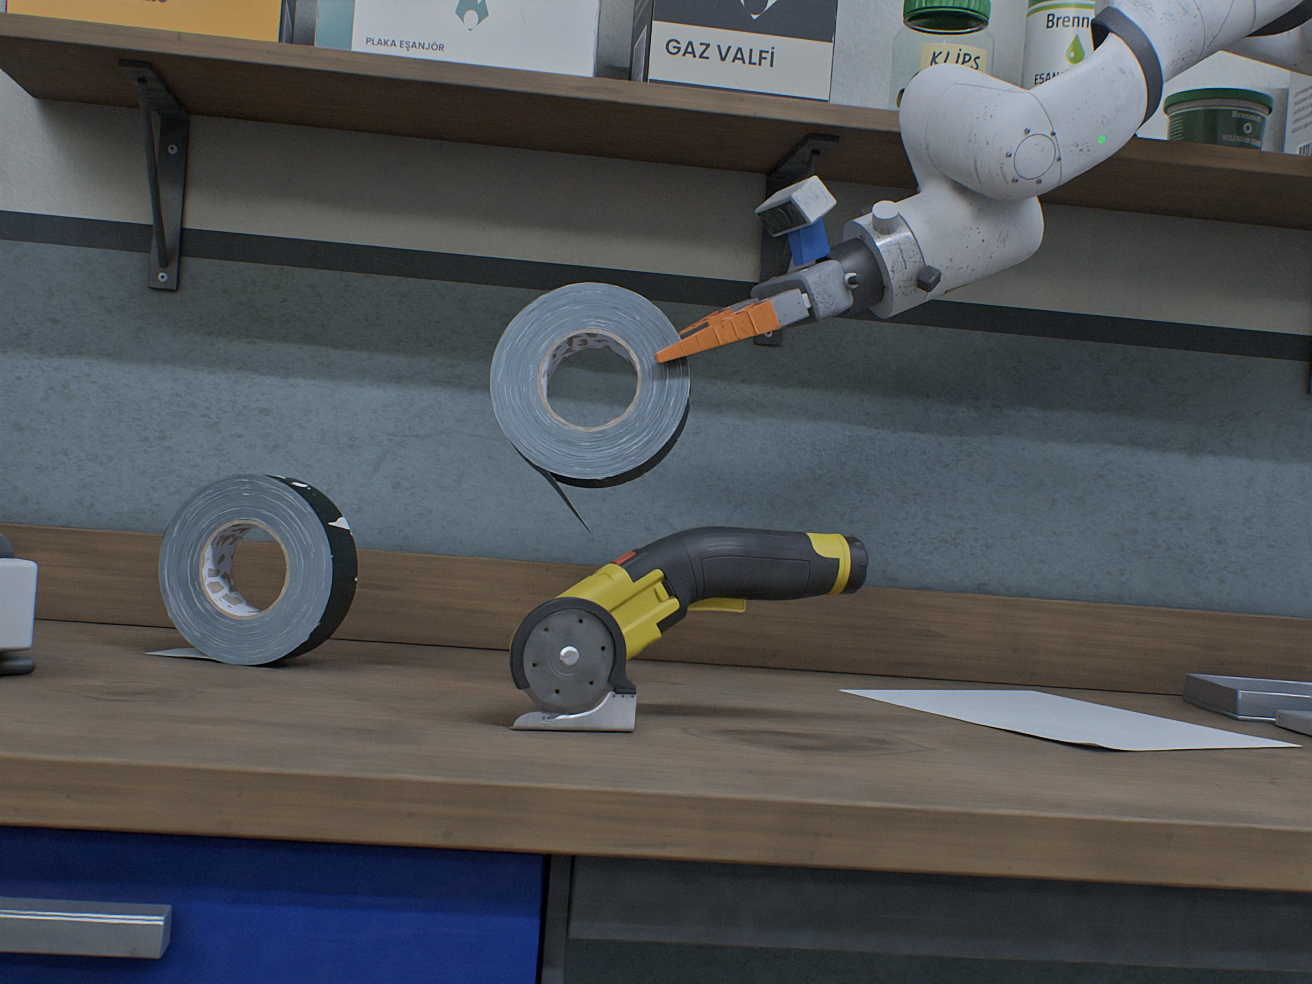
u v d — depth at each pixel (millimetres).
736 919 853
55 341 1381
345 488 1412
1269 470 1512
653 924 848
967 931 868
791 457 1458
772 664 1440
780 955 1467
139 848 811
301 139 1401
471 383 1423
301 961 822
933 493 1474
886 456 1468
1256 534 1512
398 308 1414
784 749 985
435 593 1403
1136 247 1492
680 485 1447
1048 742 1109
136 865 811
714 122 1260
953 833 840
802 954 1469
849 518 1466
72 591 1368
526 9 1267
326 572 1159
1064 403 1487
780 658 1441
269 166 1399
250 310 1399
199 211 1393
